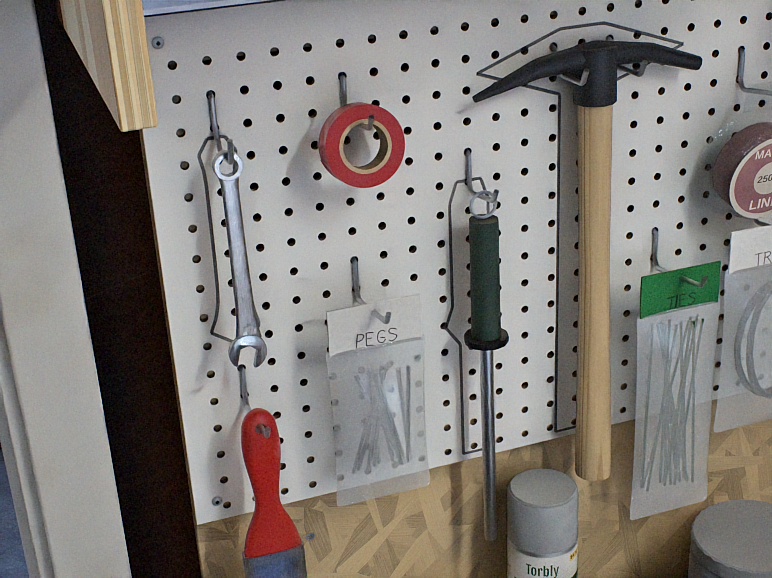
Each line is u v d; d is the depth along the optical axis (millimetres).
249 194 934
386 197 975
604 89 958
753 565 1097
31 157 878
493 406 1045
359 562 1124
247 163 924
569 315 1081
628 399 1142
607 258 1022
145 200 1039
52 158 883
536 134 999
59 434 969
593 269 1021
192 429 996
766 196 1041
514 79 942
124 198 1032
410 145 964
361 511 1102
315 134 934
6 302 913
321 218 963
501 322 1060
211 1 847
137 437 1124
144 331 1086
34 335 930
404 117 953
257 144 921
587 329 1044
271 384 1005
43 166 883
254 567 998
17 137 869
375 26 917
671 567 1266
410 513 1122
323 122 932
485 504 1086
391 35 924
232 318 970
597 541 1216
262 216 945
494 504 1085
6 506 3099
